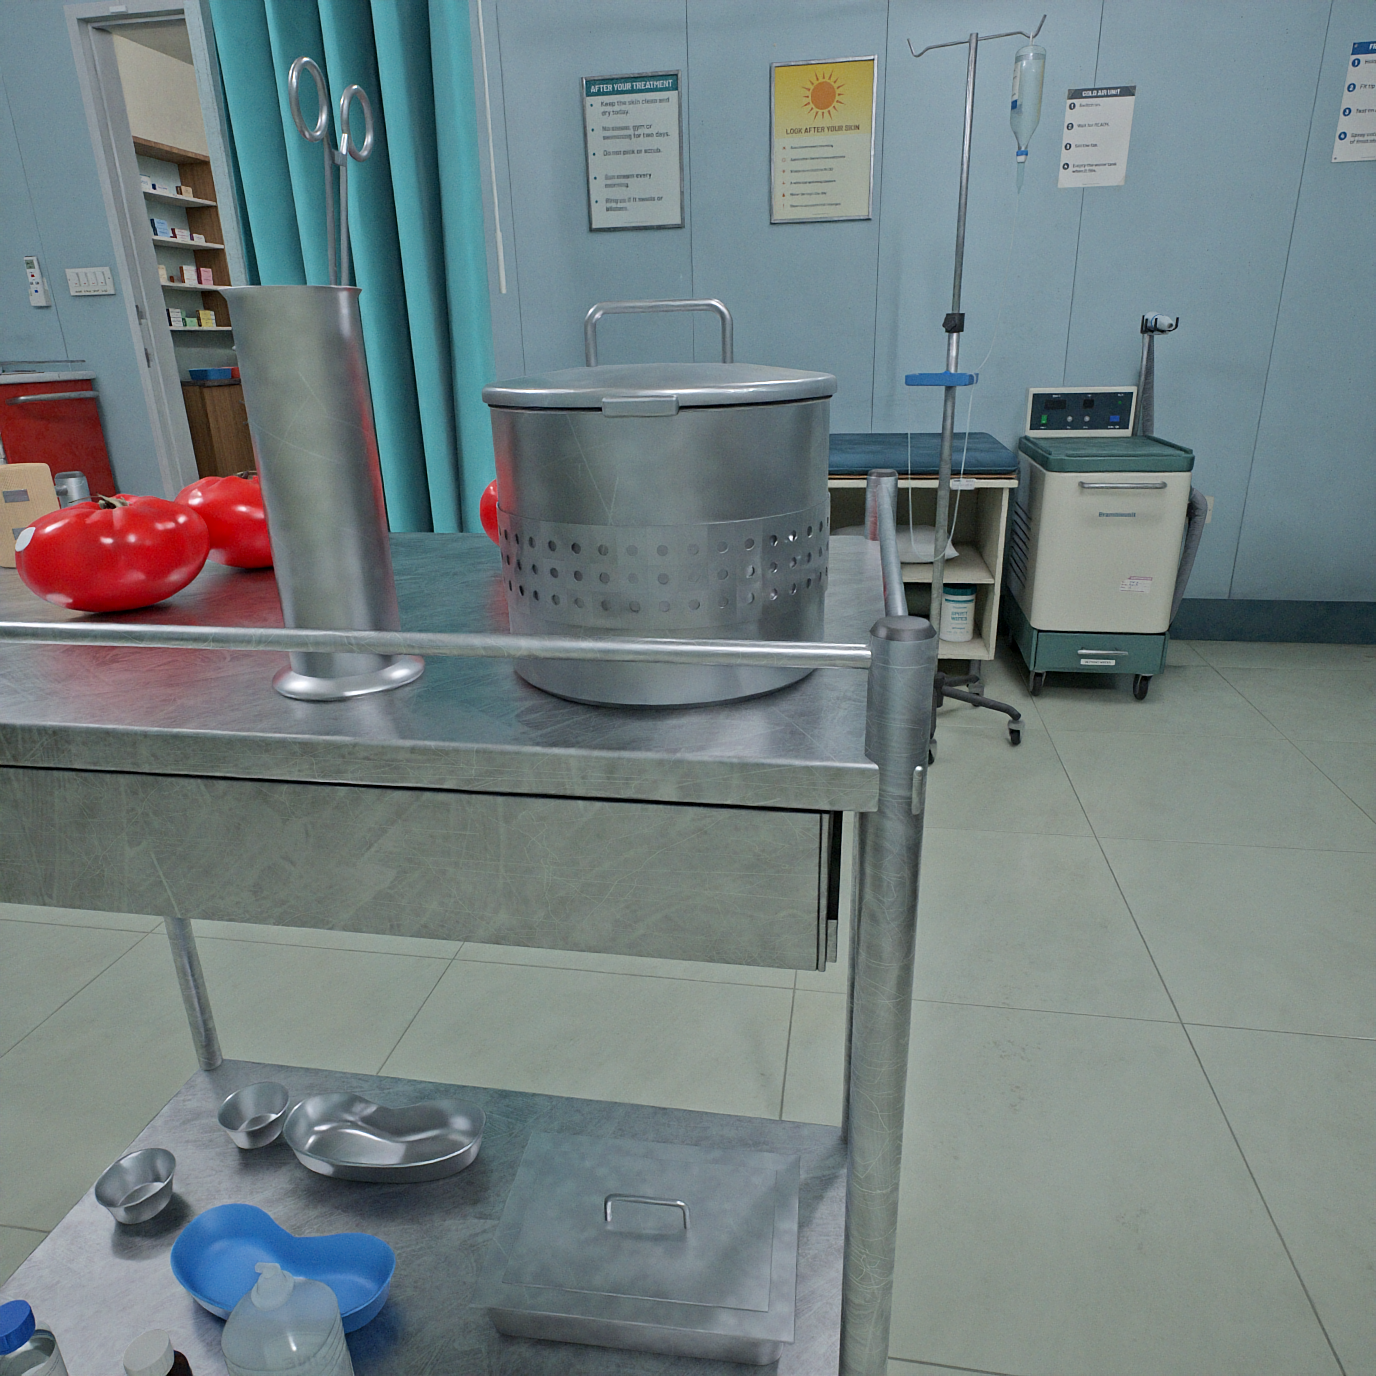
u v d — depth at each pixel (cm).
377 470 45.1
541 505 41.3
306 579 44.1
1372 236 283.5
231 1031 152.9
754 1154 91.1
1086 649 269.9
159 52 573.3
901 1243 114.3
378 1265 84.7
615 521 39.9
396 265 212.8
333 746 40.9
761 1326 75.2
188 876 51.0
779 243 311.2
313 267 205.1
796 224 308.4
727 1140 99.0
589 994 159.3
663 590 40.6
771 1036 148.7
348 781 41.5
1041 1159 125.4
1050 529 260.9
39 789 50.7
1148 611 263.1
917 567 294.6
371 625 45.8
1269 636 326.2
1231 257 291.3
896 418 323.4
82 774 49.9
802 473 42.0
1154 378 306.1
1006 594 321.8
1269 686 287.1
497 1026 152.4
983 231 300.1
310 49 196.8
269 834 49.1
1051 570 264.0
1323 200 282.5
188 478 385.7
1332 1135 127.9
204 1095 106.8
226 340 640.1
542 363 337.2
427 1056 146.4
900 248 305.7
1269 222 286.6
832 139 298.0
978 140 292.1
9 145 342.8
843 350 319.0
